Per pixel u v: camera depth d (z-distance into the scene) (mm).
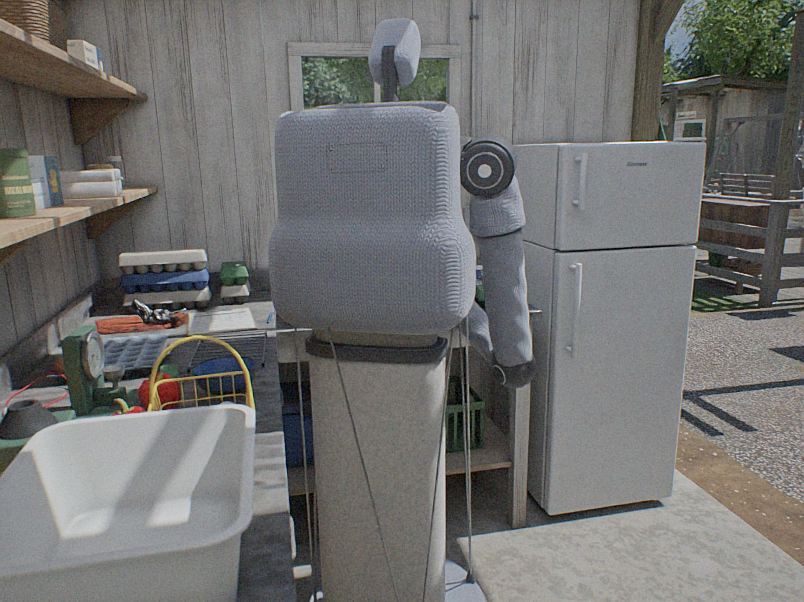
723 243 6118
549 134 2664
